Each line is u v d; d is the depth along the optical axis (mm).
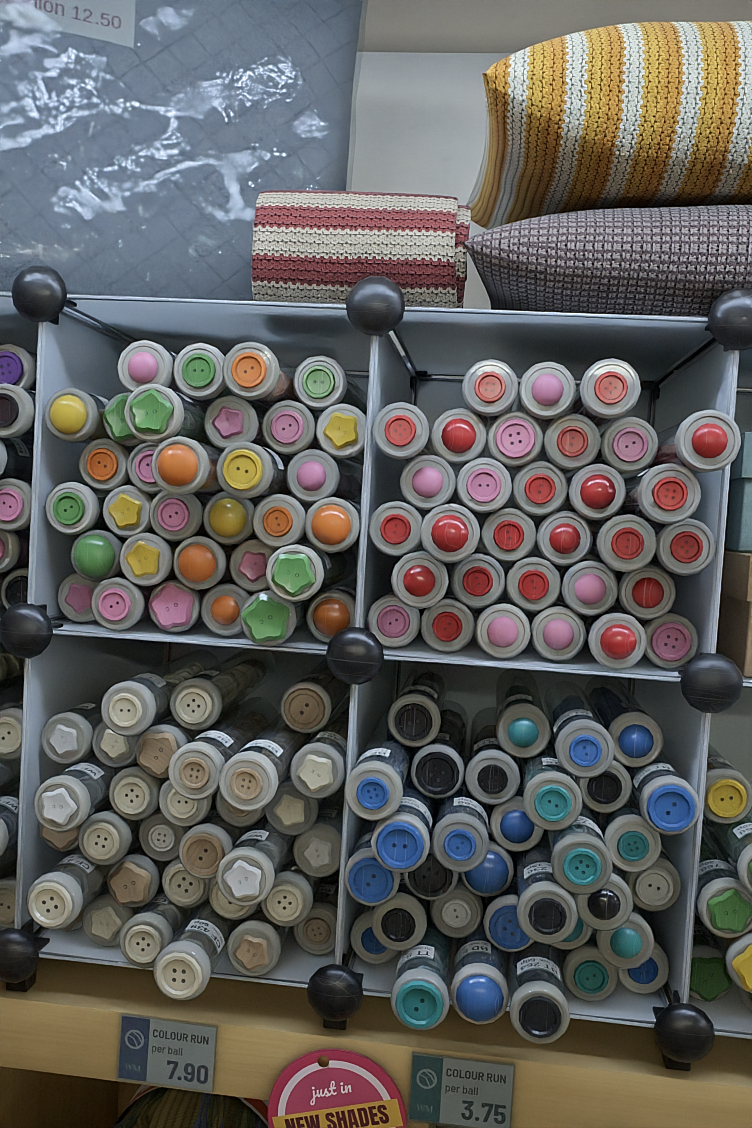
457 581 668
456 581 668
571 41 608
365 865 643
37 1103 884
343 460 953
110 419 681
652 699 830
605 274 630
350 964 704
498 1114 653
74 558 685
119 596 681
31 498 680
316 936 711
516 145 642
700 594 673
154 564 676
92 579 788
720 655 625
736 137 611
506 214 770
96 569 682
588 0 907
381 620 680
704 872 656
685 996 643
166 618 688
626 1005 671
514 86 602
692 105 604
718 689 618
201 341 824
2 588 720
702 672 620
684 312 645
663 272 623
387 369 727
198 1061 676
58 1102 931
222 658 976
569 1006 664
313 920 709
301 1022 683
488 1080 653
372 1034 673
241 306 666
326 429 671
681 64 601
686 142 616
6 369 709
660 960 680
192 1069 676
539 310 677
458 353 807
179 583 689
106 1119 1064
